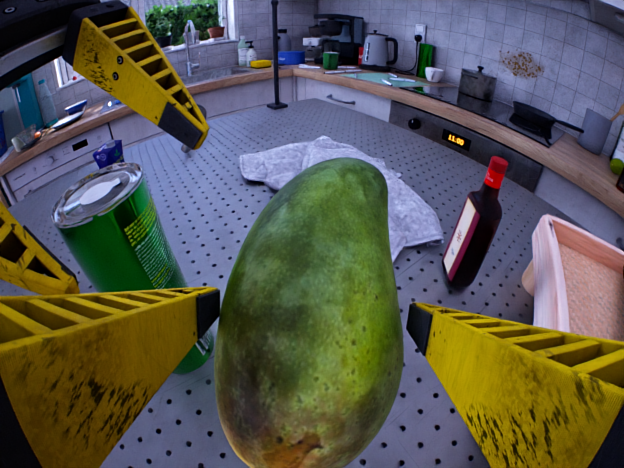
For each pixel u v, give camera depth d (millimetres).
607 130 591
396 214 427
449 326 70
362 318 86
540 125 791
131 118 986
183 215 459
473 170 623
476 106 827
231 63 1611
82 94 1090
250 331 79
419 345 87
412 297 336
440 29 1112
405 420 220
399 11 1230
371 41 1247
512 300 323
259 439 68
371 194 116
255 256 93
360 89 1030
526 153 616
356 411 75
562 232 296
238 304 86
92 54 78
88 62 81
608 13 334
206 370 256
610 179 498
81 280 331
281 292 83
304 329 79
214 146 696
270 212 105
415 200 451
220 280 352
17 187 722
